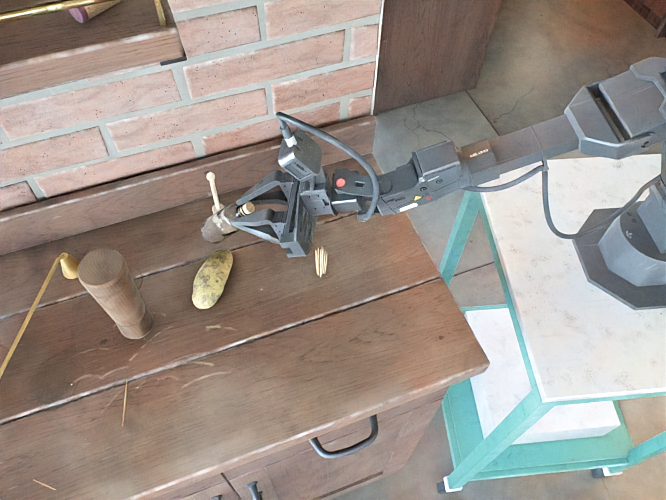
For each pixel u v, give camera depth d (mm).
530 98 2413
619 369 852
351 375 773
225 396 754
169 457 709
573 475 1552
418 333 810
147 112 792
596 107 645
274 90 840
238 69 786
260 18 737
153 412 741
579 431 1331
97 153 814
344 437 925
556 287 931
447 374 776
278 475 1012
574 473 1555
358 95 917
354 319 821
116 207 880
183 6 681
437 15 2033
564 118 659
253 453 715
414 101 2365
